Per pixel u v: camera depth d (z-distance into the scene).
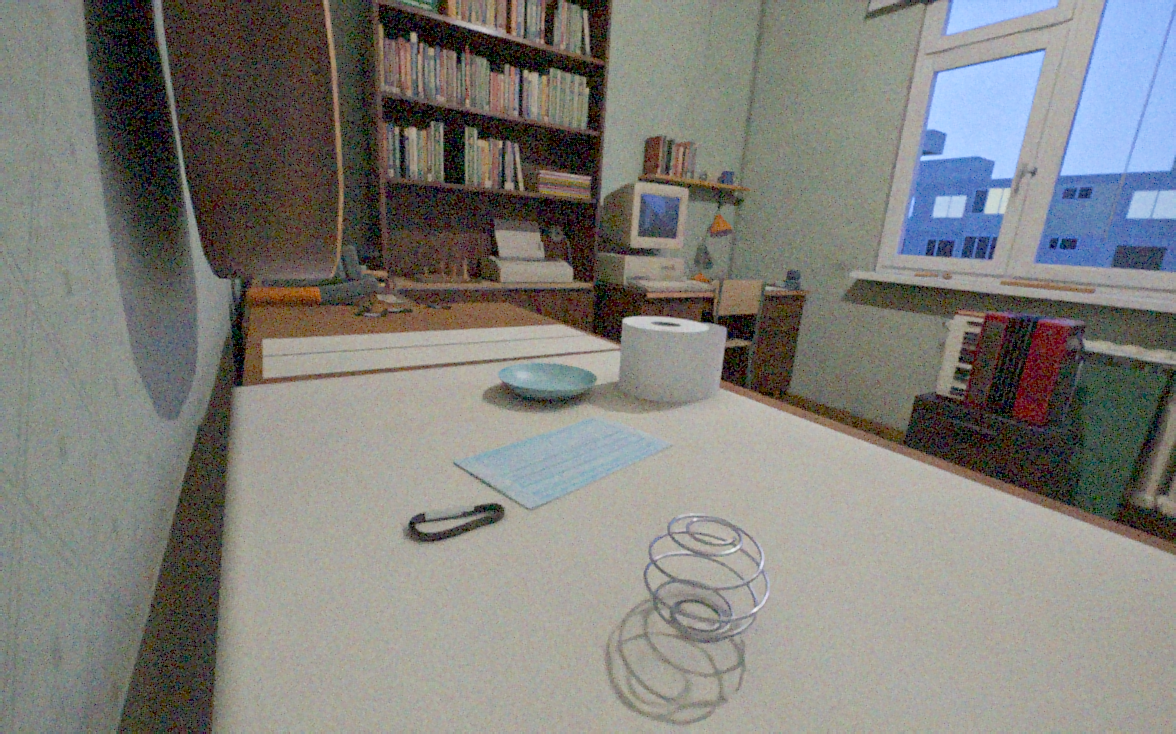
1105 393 1.819
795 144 3.061
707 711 0.206
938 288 2.473
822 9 2.849
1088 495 1.844
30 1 0.208
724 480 0.408
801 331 3.133
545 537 0.317
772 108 3.175
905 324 2.616
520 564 0.290
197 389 0.542
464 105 2.139
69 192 0.230
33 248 0.189
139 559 0.280
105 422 0.248
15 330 0.170
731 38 3.104
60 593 0.183
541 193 2.355
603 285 2.634
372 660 0.220
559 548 0.307
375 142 1.982
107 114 0.304
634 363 0.598
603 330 2.669
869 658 0.238
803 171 3.031
